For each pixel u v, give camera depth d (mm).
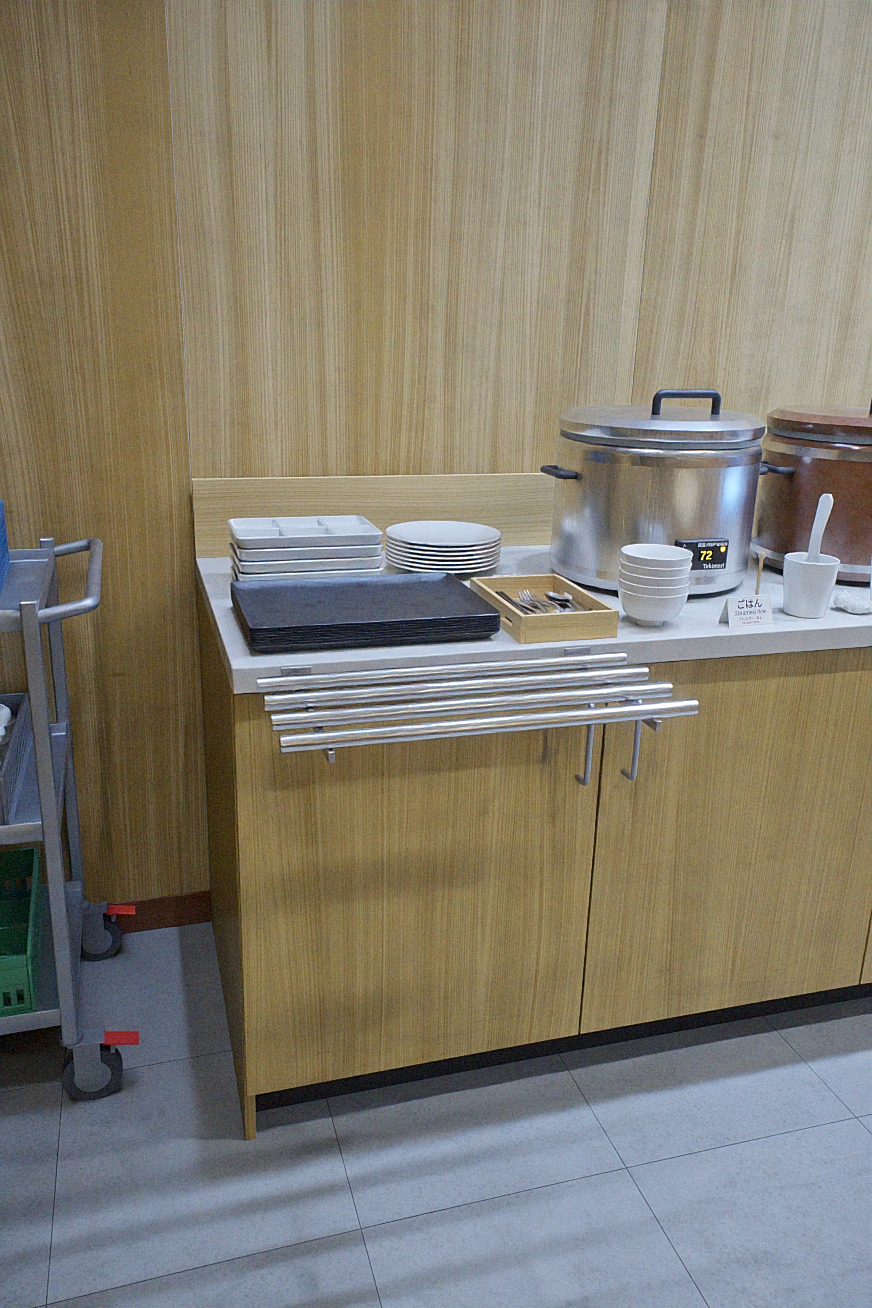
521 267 2096
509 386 2166
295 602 1648
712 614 1764
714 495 1791
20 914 2008
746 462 1809
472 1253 1539
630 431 1764
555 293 2133
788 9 2094
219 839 1915
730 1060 1953
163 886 2290
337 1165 1688
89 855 2217
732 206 2186
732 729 1741
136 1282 1482
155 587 2081
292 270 1972
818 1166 1718
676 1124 1794
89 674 2097
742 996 1938
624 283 2169
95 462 1975
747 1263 1539
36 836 1646
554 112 2023
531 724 1294
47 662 2065
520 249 2085
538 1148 1733
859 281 2327
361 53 1893
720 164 2151
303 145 1911
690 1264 1533
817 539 1741
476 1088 1862
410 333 2072
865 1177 1700
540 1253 1542
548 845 1705
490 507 2213
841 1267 1539
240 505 2058
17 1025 1738
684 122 2103
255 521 1912
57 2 1740
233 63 1839
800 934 1932
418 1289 1481
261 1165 1684
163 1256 1523
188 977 2149
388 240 2006
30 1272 1495
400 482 2138
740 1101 1852
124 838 2228
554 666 1520
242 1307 1449
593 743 1669
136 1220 1580
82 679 2096
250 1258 1522
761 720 1752
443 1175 1674
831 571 1723
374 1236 1562
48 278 1858
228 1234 1560
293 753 1520
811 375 2365
